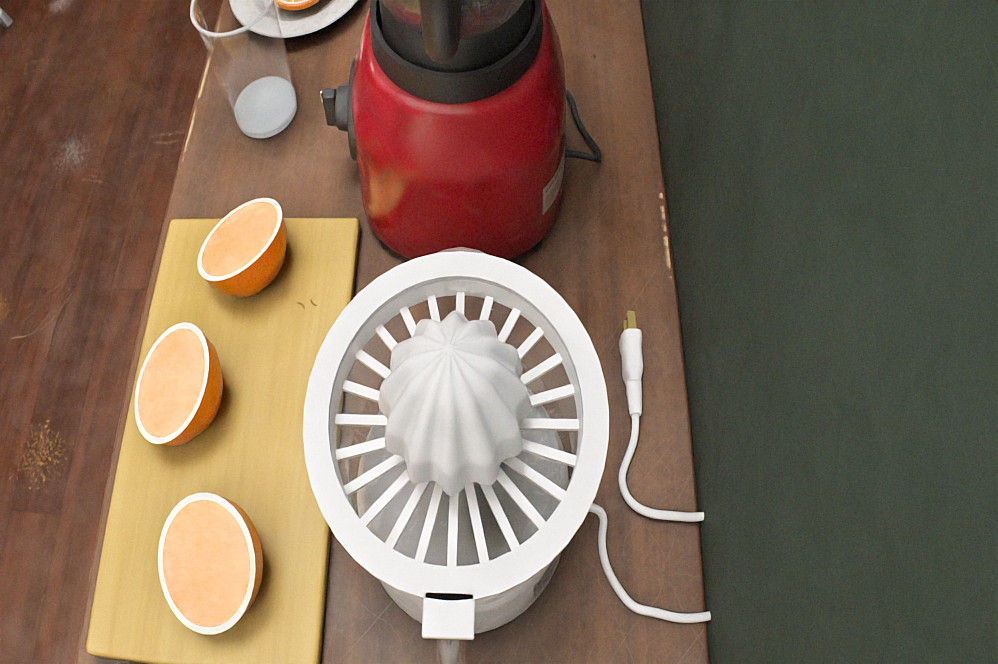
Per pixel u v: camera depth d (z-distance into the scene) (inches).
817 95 11.99
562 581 18.56
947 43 8.01
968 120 7.66
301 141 24.76
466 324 12.44
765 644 13.98
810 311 12.40
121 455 19.55
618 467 19.80
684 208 21.36
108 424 56.27
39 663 48.33
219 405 19.44
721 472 17.43
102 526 19.24
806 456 12.44
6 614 49.76
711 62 18.38
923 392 8.71
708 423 18.66
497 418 12.36
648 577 18.54
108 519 18.79
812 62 12.14
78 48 74.73
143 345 20.99
